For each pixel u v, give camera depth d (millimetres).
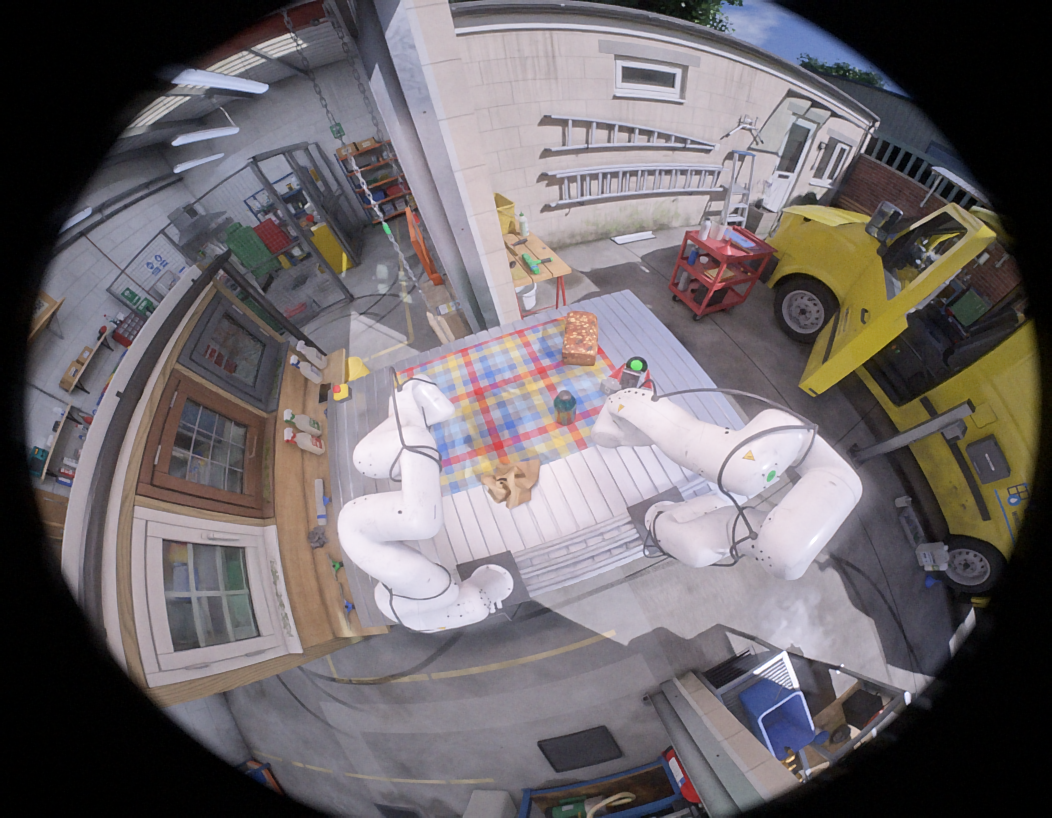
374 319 2780
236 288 2241
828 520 204
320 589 959
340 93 2082
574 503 848
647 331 1159
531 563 766
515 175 2111
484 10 609
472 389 1099
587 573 709
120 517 292
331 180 3211
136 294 1440
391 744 808
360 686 1068
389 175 3810
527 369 1119
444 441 1000
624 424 524
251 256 2000
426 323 2619
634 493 840
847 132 1616
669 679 1013
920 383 1047
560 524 819
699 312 2103
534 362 1132
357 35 246
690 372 1036
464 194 911
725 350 2110
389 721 924
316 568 1015
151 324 538
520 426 1000
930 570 762
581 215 2739
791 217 1463
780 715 545
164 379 597
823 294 1561
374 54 340
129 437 401
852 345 959
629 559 715
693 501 523
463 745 843
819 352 1380
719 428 347
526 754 797
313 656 661
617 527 804
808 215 1334
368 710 961
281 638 598
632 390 510
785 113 1556
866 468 1408
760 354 2054
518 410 1032
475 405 1062
